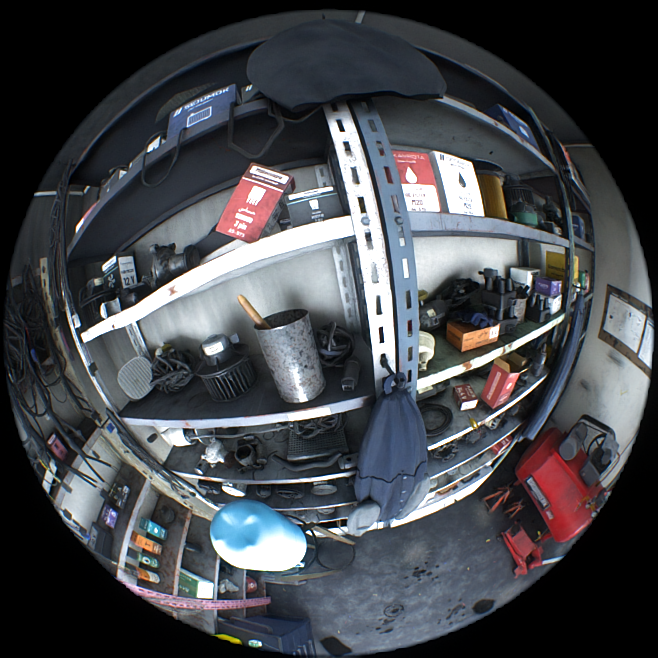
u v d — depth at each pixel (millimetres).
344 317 625
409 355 355
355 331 628
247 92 157
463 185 233
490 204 255
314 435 539
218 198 437
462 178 227
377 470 349
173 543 280
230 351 423
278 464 520
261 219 268
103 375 496
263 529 288
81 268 350
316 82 90
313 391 370
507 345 357
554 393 433
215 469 495
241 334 613
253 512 333
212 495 619
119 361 591
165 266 281
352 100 146
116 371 598
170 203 367
